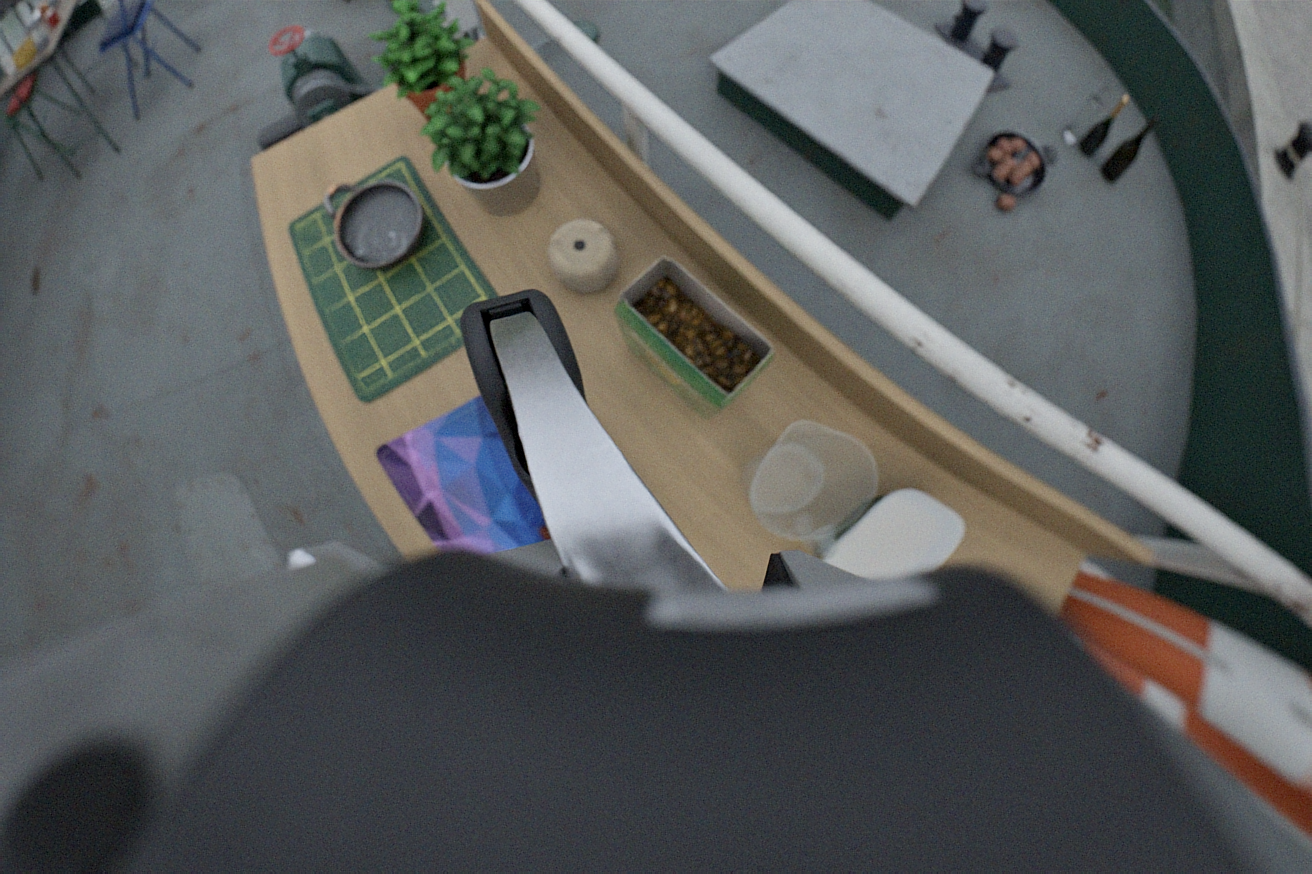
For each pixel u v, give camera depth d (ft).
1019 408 0.699
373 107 2.351
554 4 7.494
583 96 5.951
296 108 4.261
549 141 2.164
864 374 1.029
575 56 2.045
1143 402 1.517
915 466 0.886
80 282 2.721
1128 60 4.922
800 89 5.018
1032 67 5.635
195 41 7.144
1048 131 4.727
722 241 1.448
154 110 5.646
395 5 2.059
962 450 0.736
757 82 5.149
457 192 1.945
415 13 1.962
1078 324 2.709
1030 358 2.662
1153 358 1.849
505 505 0.919
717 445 1.101
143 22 5.287
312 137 2.176
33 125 4.748
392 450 1.030
